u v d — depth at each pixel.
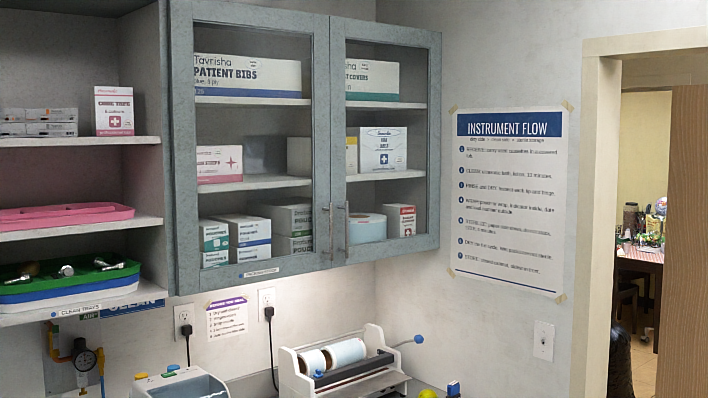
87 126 1.618
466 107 1.964
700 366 2.601
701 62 2.595
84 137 1.343
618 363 3.855
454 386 1.994
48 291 1.326
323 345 2.231
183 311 1.857
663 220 5.609
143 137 1.430
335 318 2.258
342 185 1.792
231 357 1.984
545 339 1.786
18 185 1.519
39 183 1.551
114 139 1.386
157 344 1.815
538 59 1.745
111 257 1.621
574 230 1.695
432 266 2.131
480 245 1.958
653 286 6.047
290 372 1.970
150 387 1.524
